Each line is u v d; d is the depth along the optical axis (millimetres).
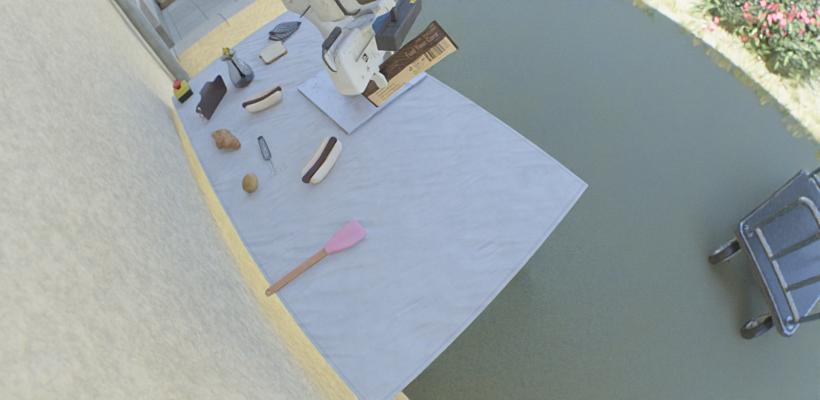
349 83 417
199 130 962
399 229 743
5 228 146
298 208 788
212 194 983
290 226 768
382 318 659
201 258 594
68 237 241
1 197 152
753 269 1034
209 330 436
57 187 255
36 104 256
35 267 170
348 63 399
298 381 581
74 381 149
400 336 640
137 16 1074
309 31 1139
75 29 473
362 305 674
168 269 440
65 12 436
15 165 186
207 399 308
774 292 943
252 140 907
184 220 632
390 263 710
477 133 843
